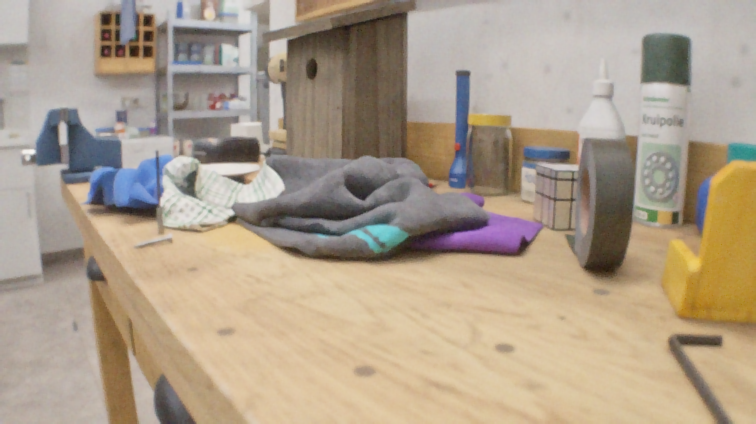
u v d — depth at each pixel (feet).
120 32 11.724
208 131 14.024
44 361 6.628
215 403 0.720
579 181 1.343
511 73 2.540
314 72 2.791
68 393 5.897
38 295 9.194
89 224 1.793
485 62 2.666
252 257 1.331
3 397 5.518
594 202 1.115
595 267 1.249
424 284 1.142
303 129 2.634
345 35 2.353
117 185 1.685
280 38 2.520
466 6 2.726
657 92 1.647
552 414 0.621
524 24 2.440
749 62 1.598
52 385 6.023
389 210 1.367
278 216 1.582
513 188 2.490
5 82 10.104
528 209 2.033
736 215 0.792
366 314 0.969
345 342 0.848
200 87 13.682
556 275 1.193
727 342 0.774
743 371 0.668
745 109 1.635
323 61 2.458
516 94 2.529
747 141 1.642
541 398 0.662
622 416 0.600
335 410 0.644
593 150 1.150
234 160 3.568
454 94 2.867
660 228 1.688
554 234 1.609
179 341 0.844
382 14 2.428
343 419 0.624
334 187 1.502
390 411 0.644
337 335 0.874
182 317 0.922
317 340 0.853
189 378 0.821
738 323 0.847
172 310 0.953
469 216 1.477
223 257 1.324
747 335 0.791
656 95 1.652
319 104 2.513
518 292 1.083
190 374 0.812
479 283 1.146
